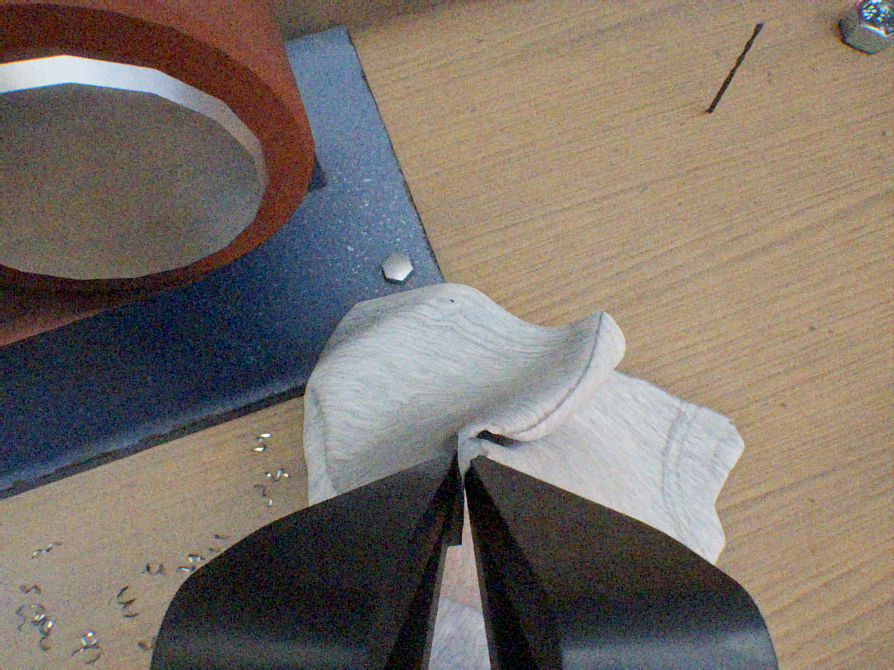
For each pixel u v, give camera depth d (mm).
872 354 256
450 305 215
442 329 215
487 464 107
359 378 206
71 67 74
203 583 51
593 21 328
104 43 74
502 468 103
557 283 273
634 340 262
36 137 79
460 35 328
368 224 272
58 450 241
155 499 246
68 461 239
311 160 113
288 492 245
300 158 110
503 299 271
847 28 313
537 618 54
